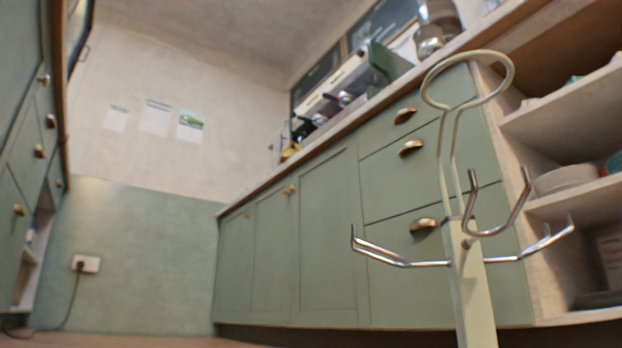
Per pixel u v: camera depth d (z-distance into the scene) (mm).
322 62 2907
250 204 2061
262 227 1852
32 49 756
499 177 777
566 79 1036
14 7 556
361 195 1199
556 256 777
